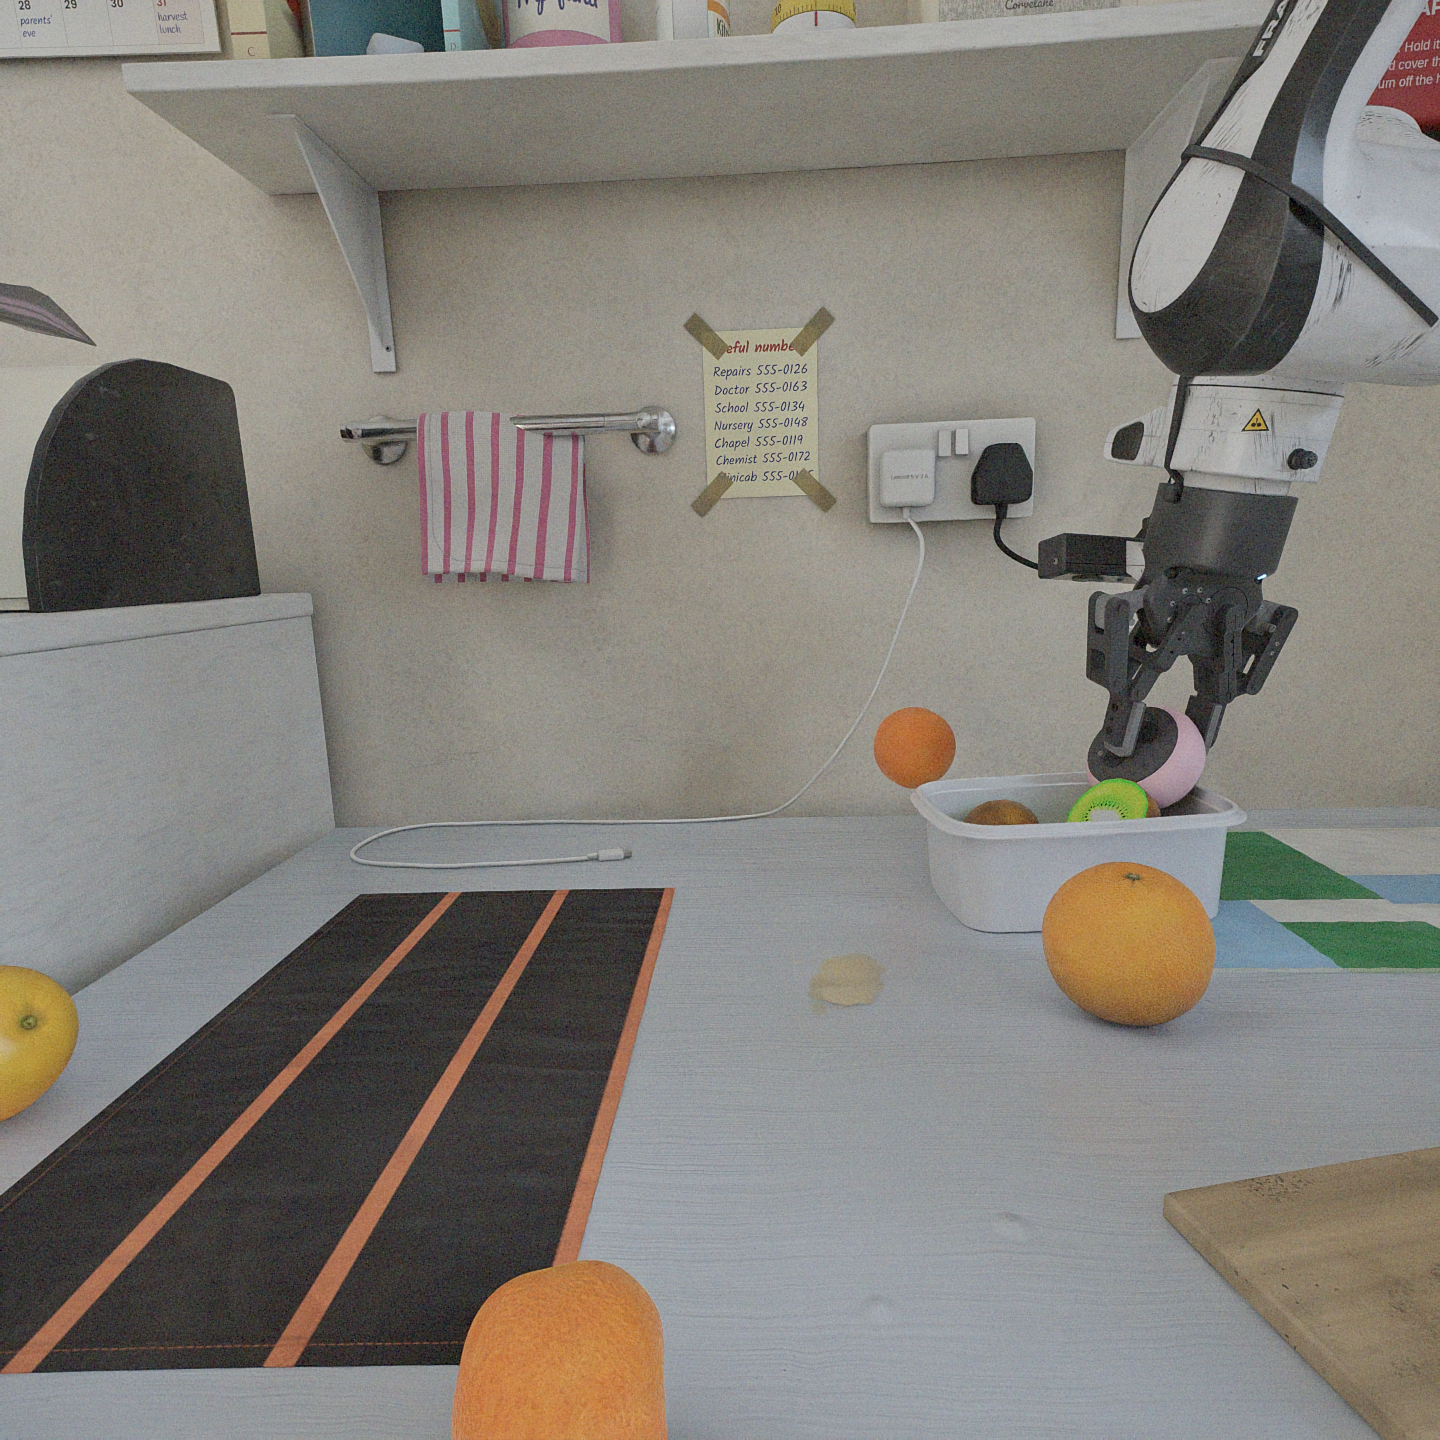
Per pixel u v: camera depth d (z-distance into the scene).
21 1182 0.368
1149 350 0.856
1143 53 0.668
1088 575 0.638
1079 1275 0.303
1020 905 0.560
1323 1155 0.358
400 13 0.758
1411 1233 0.304
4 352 0.899
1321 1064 0.418
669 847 0.751
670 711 0.935
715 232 0.853
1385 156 0.407
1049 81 0.700
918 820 0.802
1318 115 0.384
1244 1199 0.320
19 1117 0.413
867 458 0.877
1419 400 0.855
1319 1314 0.274
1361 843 0.706
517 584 0.919
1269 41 0.400
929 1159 0.360
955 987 0.497
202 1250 0.327
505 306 0.872
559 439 0.835
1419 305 0.416
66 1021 0.409
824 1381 0.267
